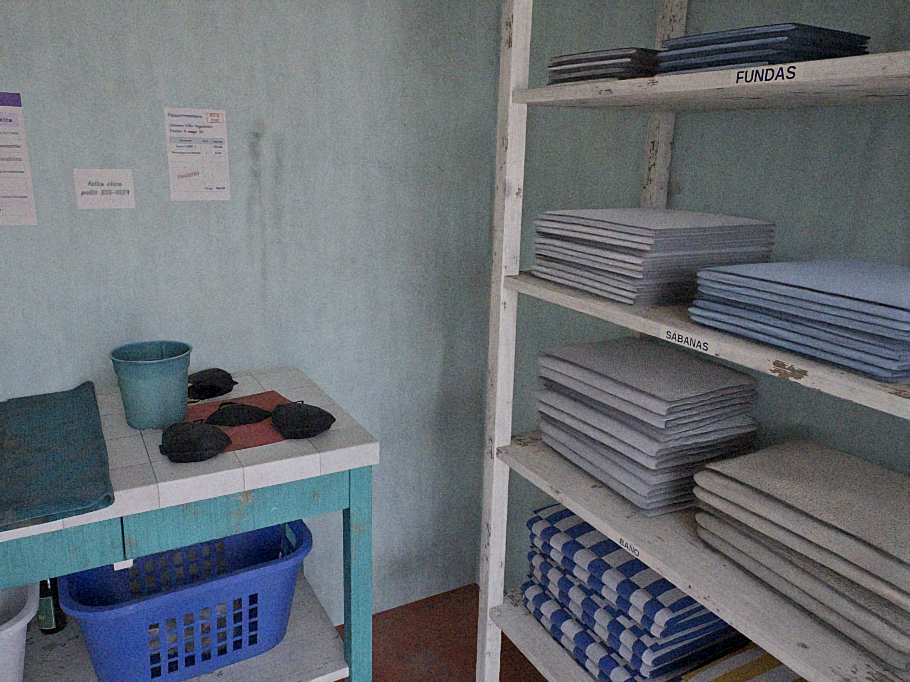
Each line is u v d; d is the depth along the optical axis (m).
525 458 1.431
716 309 0.996
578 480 1.343
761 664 1.197
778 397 1.362
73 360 1.725
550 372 1.406
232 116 1.768
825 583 0.943
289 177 1.870
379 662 2.121
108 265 1.713
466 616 2.335
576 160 1.806
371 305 2.070
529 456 1.441
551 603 1.489
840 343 0.833
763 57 0.896
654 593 1.241
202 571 1.846
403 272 2.095
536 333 2.035
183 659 1.562
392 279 2.083
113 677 1.510
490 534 1.531
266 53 1.772
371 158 1.965
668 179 1.537
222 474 1.343
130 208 1.707
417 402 2.224
